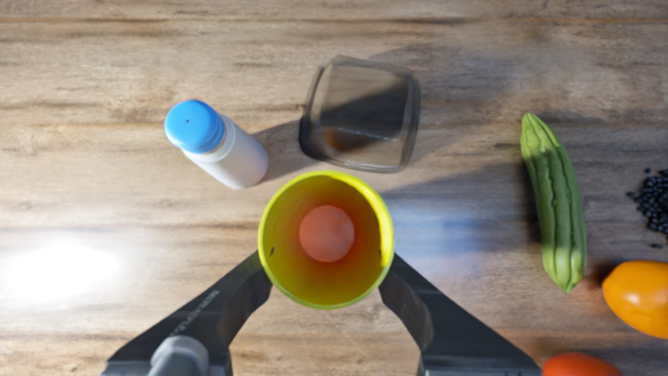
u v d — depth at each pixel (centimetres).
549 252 24.1
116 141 28.4
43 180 27.5
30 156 28.0
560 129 28.7
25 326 24.7
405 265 14.2
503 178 27.6
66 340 24.5
